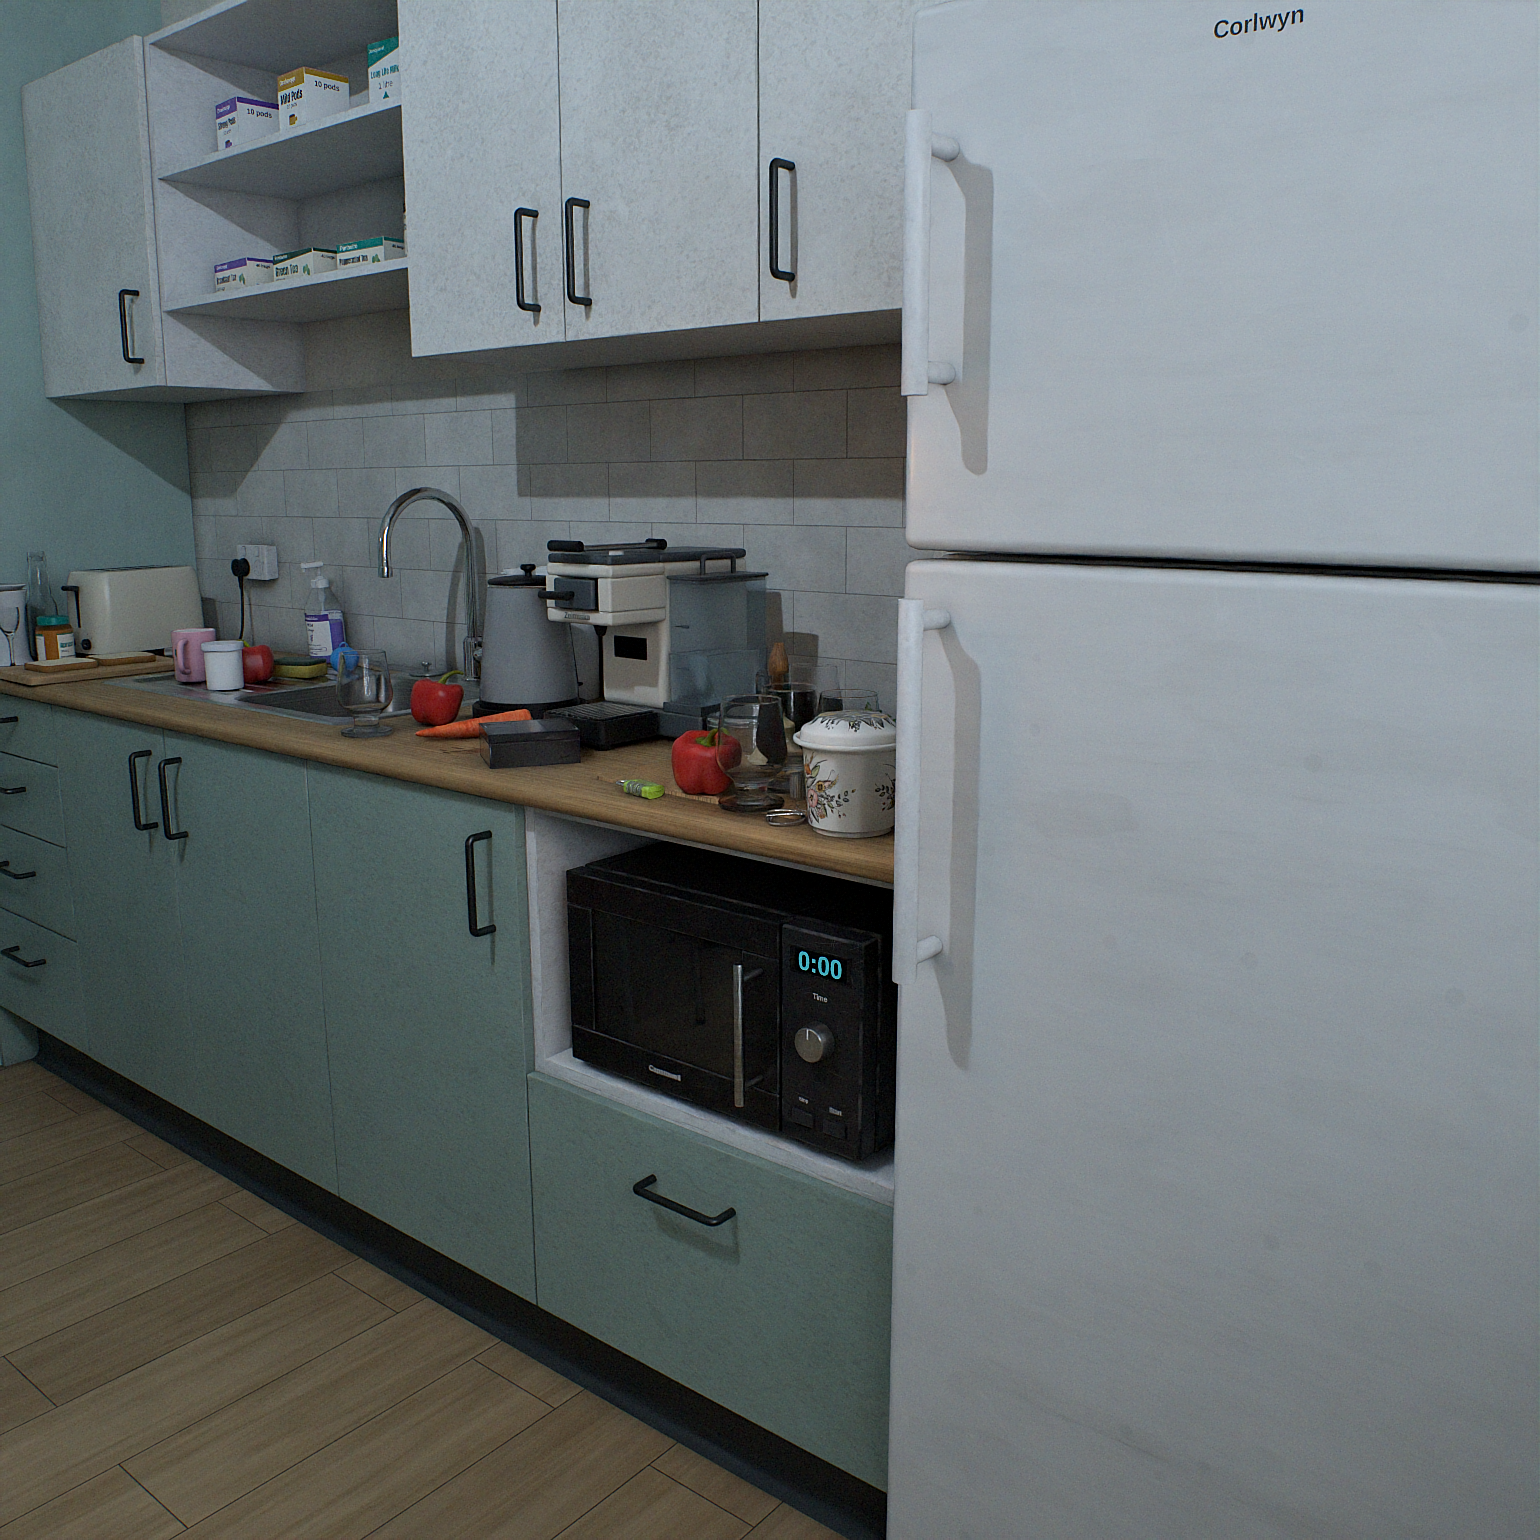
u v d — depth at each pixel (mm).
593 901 1708
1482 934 958
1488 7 864
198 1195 2463
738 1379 1645
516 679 2096
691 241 1735
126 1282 2186
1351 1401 1072
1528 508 898
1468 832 954
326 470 2847
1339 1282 1064
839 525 2051
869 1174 1505
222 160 2409
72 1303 2126
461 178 1985
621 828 1650
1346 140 932
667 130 1731
